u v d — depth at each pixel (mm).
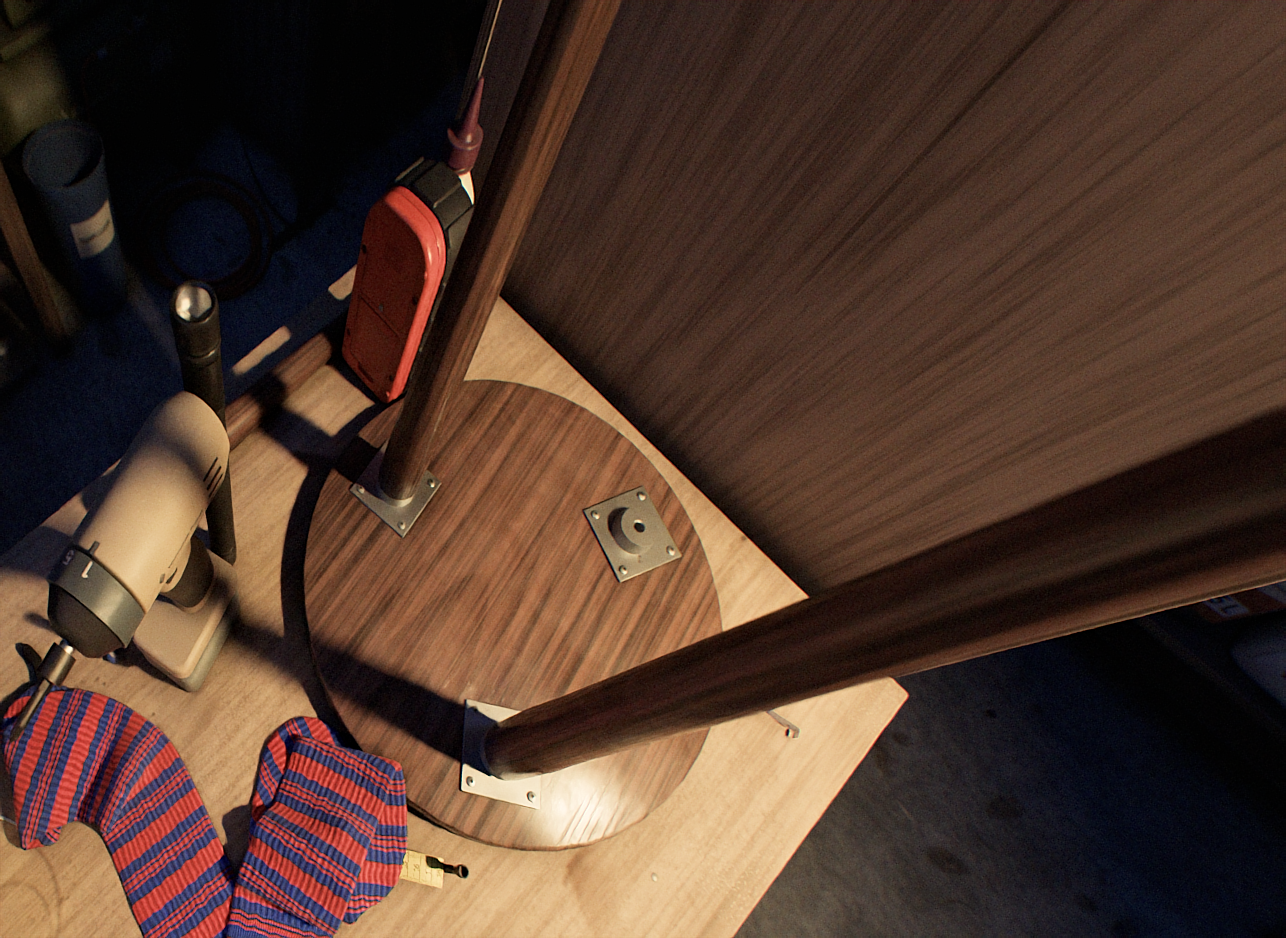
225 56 1621
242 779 436
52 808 415
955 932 1127
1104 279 278
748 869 405
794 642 174
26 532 1463
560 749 311
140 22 1424
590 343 521
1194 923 1117
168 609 410
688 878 405
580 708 287
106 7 1422
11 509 1484
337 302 568
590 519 463
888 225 329
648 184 418
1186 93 239
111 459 1518
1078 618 121
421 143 1819
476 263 279
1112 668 1264
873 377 369
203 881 413
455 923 402
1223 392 267
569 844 394
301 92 1480
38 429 1554
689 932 395
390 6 1491
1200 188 247
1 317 1674
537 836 396
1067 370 302
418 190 389
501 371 537
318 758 420
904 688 1268
